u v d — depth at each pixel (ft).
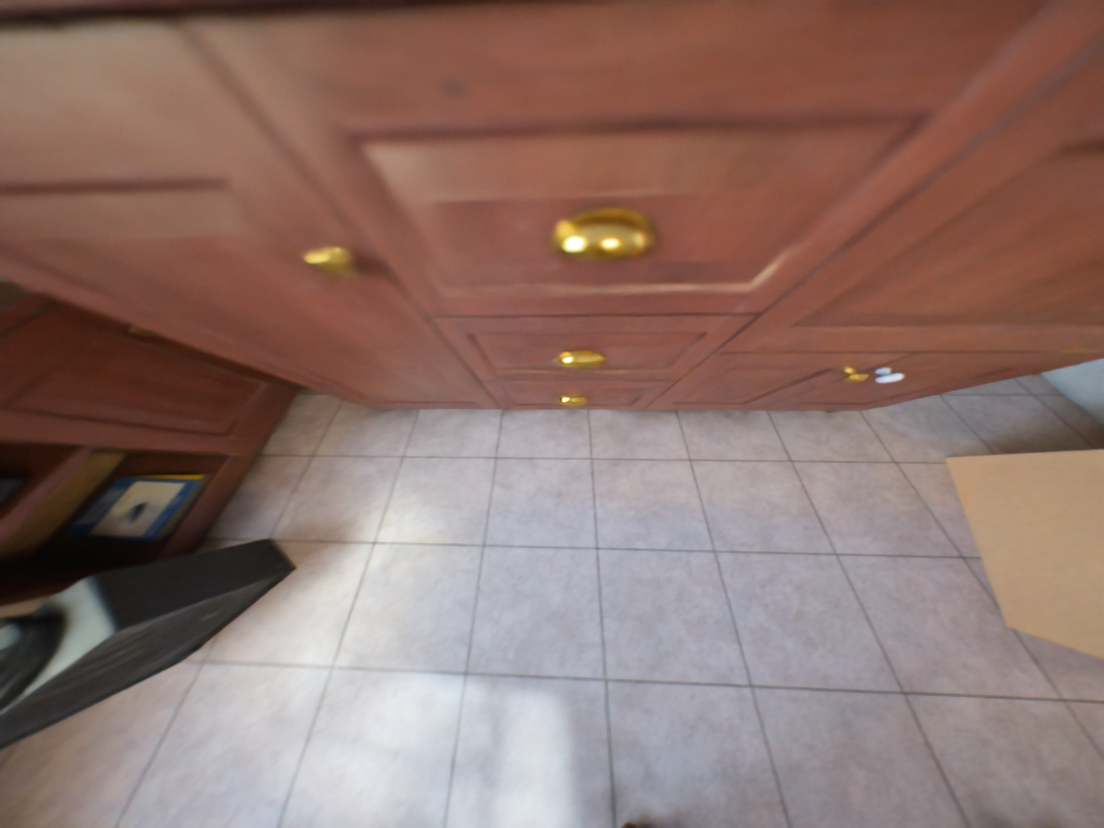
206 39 0.407
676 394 2.091
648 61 0.423
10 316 1.417
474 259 0.817
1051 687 1.688
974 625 1.858
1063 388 2.790
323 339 1.318
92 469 2.304
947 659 1.771
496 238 0.744
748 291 0.939
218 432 2.329
